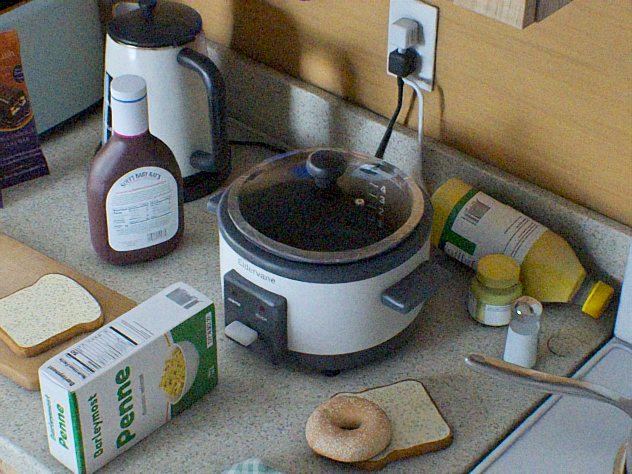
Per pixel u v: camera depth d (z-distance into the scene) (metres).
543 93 1.562
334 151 1.468
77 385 1.306
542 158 1.608
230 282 1.457
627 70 1.471
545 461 1.404
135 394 1.373
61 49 1.830
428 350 1.537
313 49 1.782
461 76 1.633
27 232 1.705
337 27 1.734
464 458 1.403
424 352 1.535
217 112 1.654
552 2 1.134
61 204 1.754
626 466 1.368
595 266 1.601
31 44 1.784
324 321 1.440
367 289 1.427
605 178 1.559
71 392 1.300
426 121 1.706
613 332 1.576
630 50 1.457
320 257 1.406
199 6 1.893
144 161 1.570
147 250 1.640
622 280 1.583
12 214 1.735
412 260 1.456
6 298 1.554
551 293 1.578
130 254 1.634
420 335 1.558
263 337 1.463
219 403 1.463
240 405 1.461
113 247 1.624
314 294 1.420
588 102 1.526
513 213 1.607
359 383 1.492
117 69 1.684
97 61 1.901
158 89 1.680
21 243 1.659
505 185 1.637
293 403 1.465
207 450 1.407
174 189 1.614
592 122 1.535
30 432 1.423
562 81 1.536
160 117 1.699
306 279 1.408
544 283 1.571
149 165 1.577
